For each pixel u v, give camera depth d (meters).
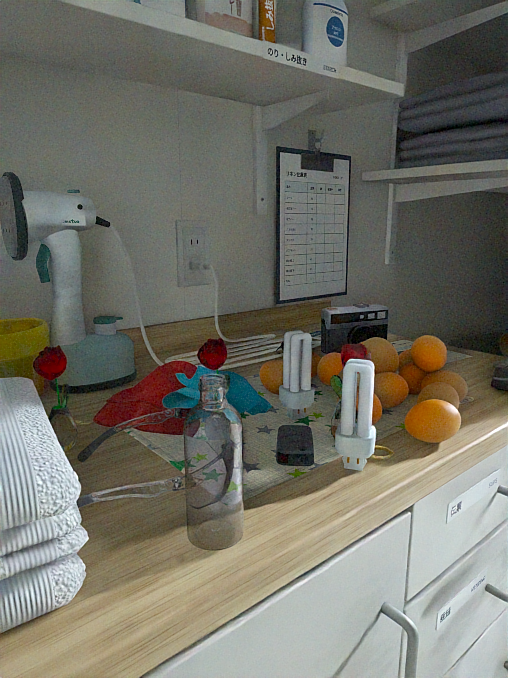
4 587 0.270
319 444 0.509
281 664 0.365
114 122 0.771
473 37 1.178
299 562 0.358
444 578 0.529
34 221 0.585
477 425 0.559
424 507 0.470
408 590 0.479
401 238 1.311
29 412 0.330
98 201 0.776
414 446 0.507
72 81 0.721
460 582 0.558
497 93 0.943
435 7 1.014
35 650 0.265
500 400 0.638
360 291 1.238
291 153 0.992
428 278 1.430
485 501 0.564
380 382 0.592
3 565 0.261
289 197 1.006
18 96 0.680
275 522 0.378
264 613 0.343
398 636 0.480
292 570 0.354
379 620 0.450
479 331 1.696
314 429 0.546
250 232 0.981
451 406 0.505
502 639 0.688
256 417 0.579
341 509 0.395
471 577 0.576
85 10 0.507
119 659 0.270
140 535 0.362
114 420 0.564
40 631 0.277
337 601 0.399
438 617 0.513
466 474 0.518
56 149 0.723
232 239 0.956
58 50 0.626
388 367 0.613
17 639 0.272
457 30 1.062
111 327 0.696
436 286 1.465
